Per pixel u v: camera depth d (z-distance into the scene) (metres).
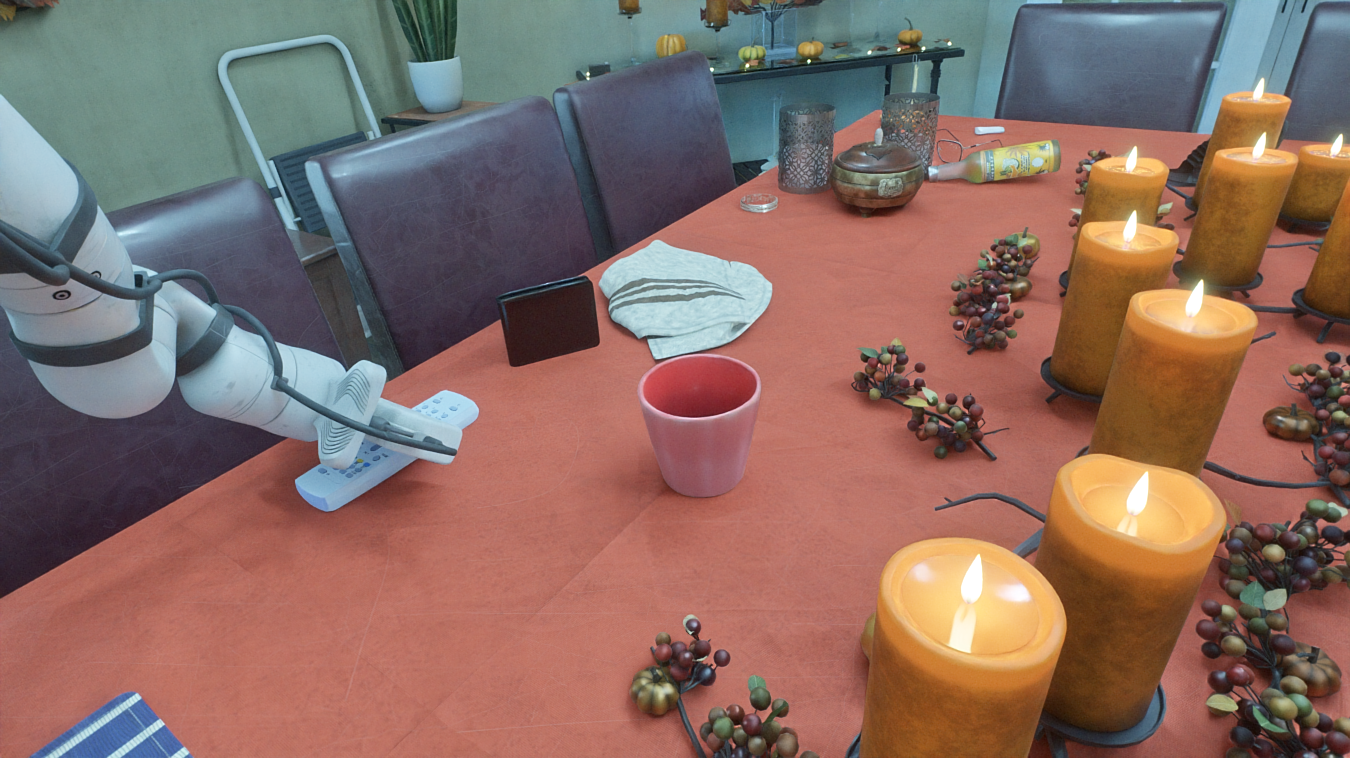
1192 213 1.169
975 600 0.329
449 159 1.024
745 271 1.058
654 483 0.692
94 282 0.376
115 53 1.899
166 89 2.014
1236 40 2.649
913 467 0.687
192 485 0.800
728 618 0.552
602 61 2.868
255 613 0.588
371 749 0.481
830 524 0.630
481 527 0.656
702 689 0.503
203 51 2.068
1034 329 0.890
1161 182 0.825
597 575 0.598
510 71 2.818
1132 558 0.367
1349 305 0.788
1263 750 0.423
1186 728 0.458
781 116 1.337
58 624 0.591
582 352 0.915
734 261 1.127
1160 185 0.827
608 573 0.599
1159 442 0.546
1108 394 0.573
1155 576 0.367
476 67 2.787
